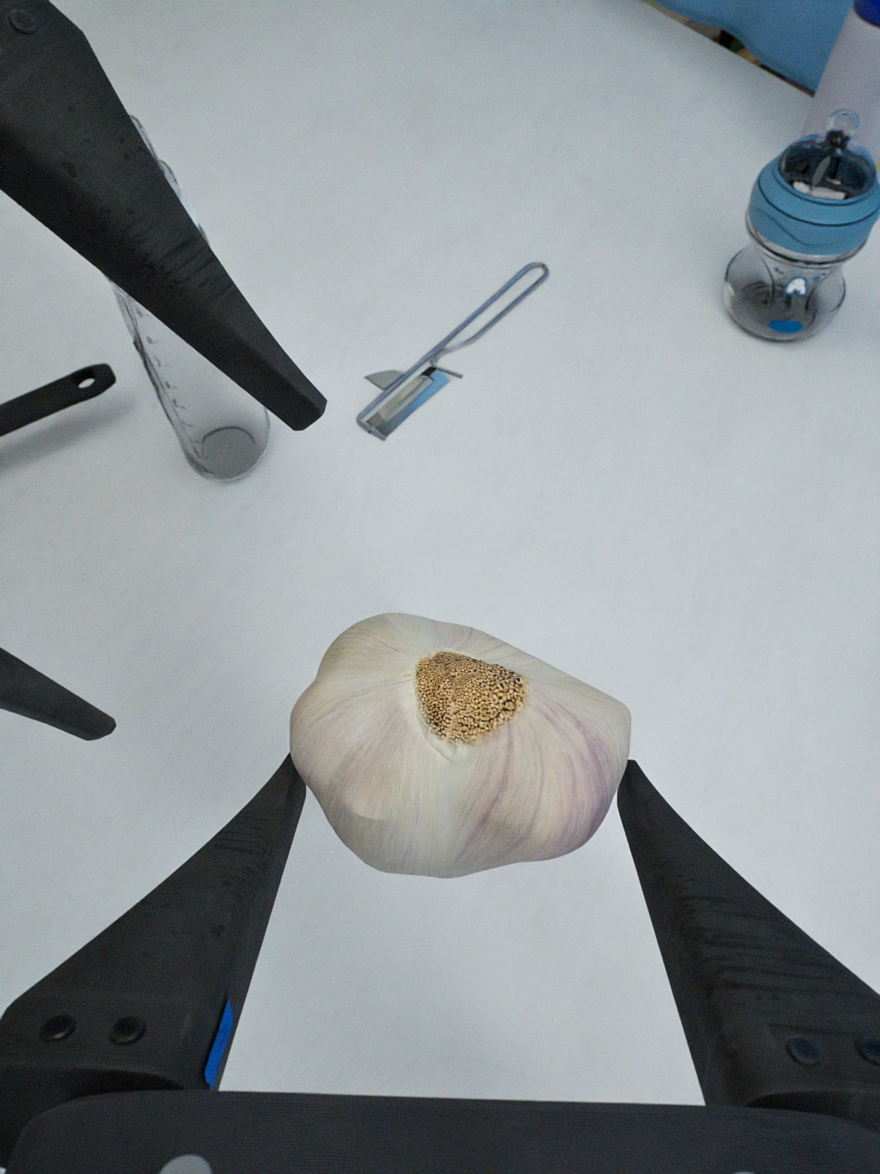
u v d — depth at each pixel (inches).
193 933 5.27
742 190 24.97
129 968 4.96
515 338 22.28
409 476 20.16
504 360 21.90
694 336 22.08
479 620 18.18
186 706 17.45
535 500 19.68
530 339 22.24
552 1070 13.96
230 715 17.32
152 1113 3.83
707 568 18.61
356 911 15.33
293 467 20.43
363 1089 13.92
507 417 20.95
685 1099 13.67
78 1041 4.45
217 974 5.03
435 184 25.62
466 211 24.93
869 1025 4.63
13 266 24.53
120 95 28.77
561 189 25.28
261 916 5.93
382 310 22.98
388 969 14.83
